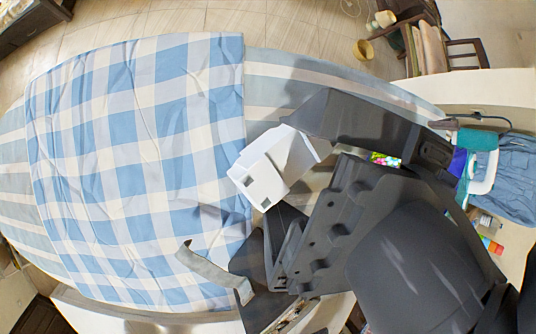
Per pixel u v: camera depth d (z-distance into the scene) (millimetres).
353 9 1069
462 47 637
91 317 195
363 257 59
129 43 137
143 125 164
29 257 125
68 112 131
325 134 68
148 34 797
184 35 153
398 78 1309
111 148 158
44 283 779
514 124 265
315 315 324
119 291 187
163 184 181
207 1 834
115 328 213
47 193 136
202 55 162
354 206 62
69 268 158
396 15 935
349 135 69
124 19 713
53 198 140
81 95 133
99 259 172
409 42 767
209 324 259
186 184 187
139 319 228
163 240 192
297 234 77
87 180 154
